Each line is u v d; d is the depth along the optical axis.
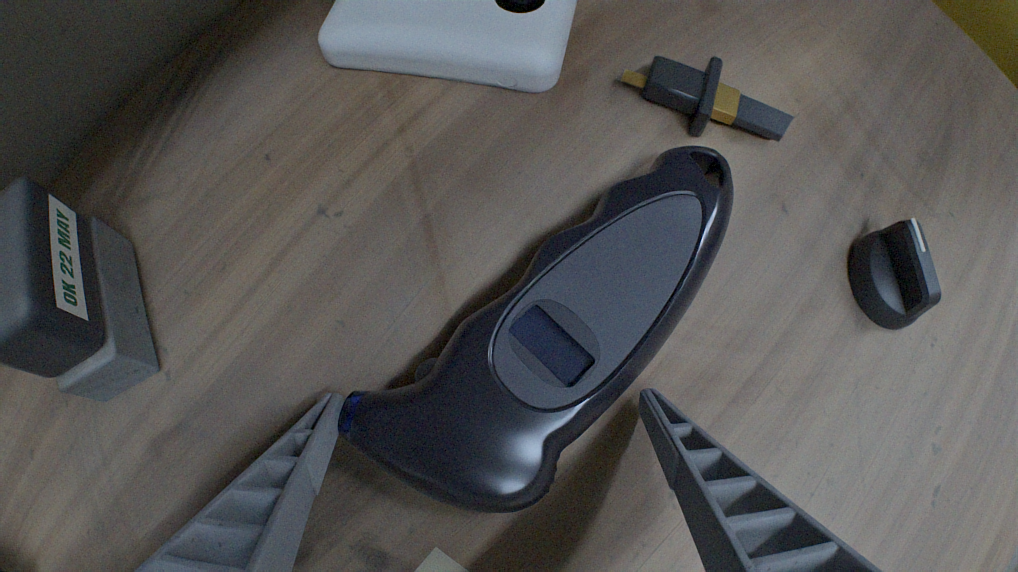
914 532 0.166
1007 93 0.233
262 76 0.211
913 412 0.179
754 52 0.222
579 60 0.215
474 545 0.165
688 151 0.176
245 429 0.172
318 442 0.138
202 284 0.185
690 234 0.165
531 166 0.201
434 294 0.187
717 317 0.188
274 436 0.172
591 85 0.212
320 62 0.213
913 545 0.165
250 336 0.181
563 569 0.164
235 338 0.180
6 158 0.170
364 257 0.190
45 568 0.147
